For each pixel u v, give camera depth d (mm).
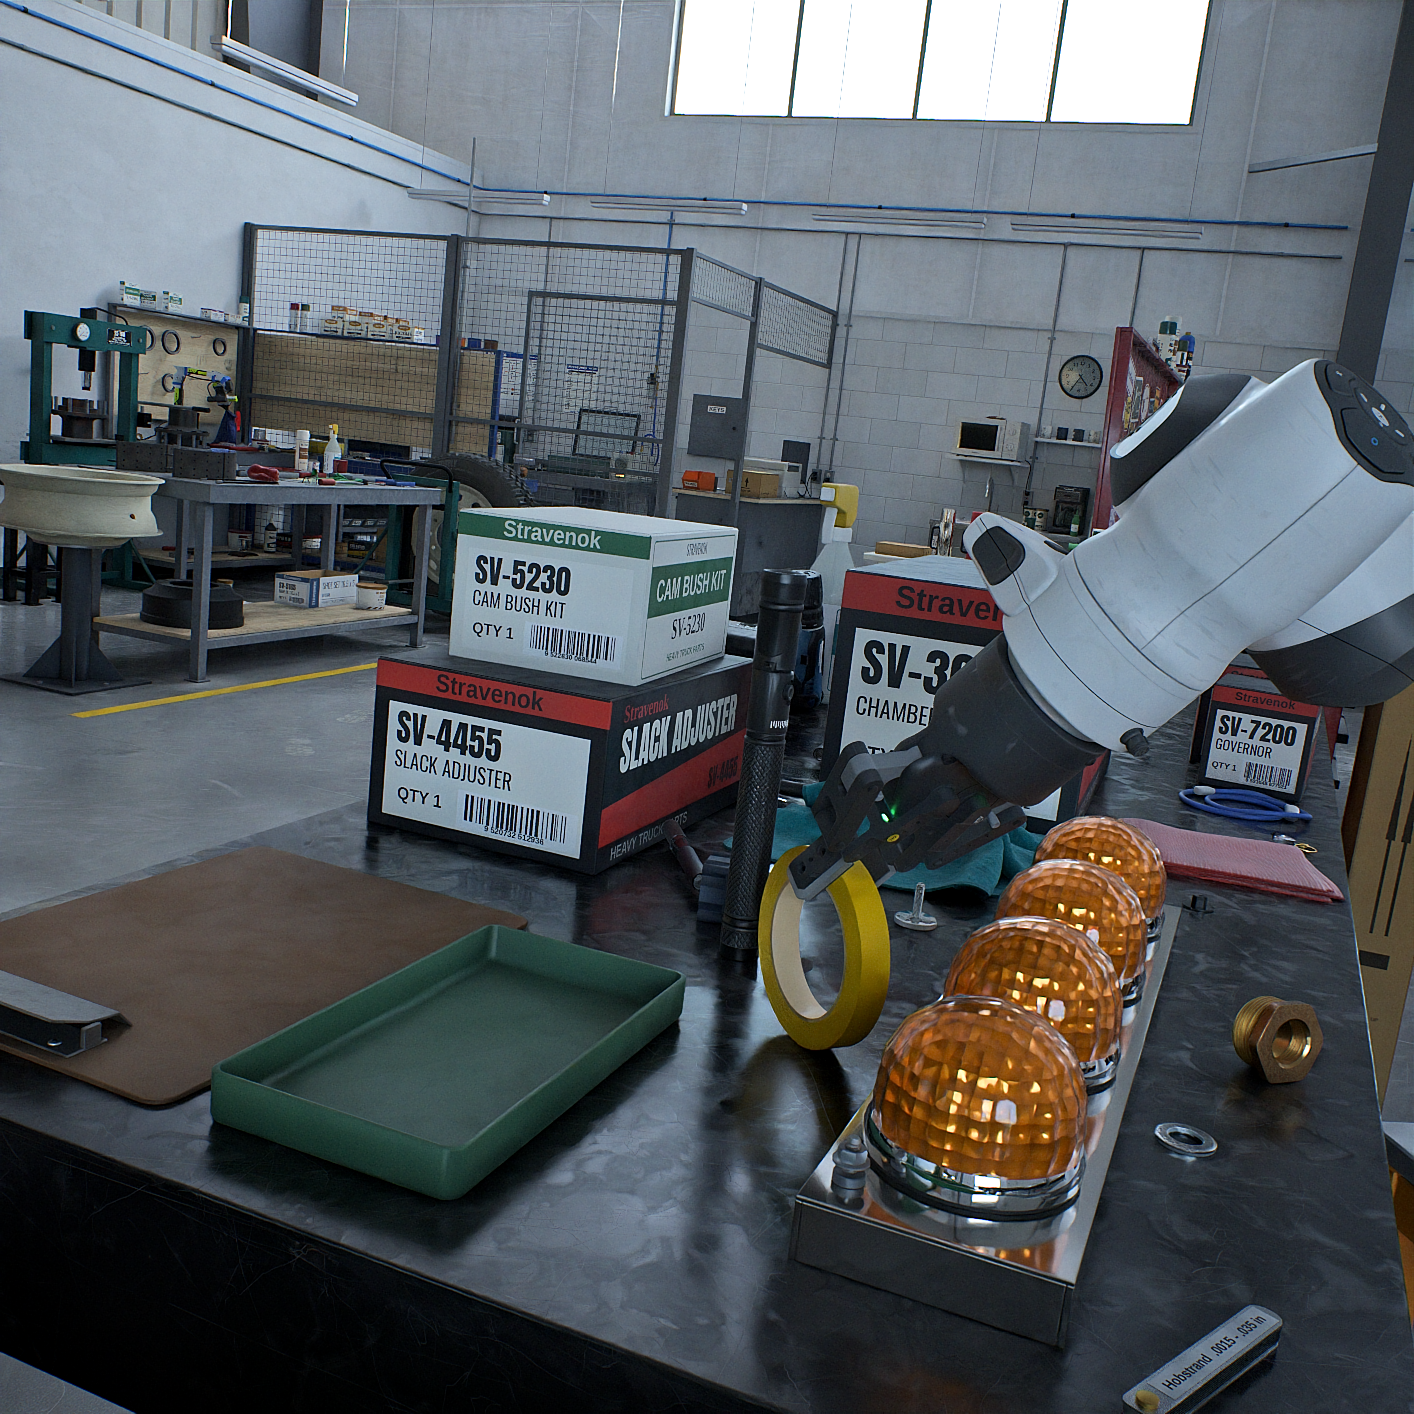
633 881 1022
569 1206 586
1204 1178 671
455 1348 531
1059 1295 524
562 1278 536
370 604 7658
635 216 11912
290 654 7204
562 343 12326
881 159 11063
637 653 1060
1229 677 1645
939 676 1293
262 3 12282
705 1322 519
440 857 1027
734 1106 691
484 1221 568
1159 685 619
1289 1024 812
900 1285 548
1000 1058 567
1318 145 9889
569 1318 512
